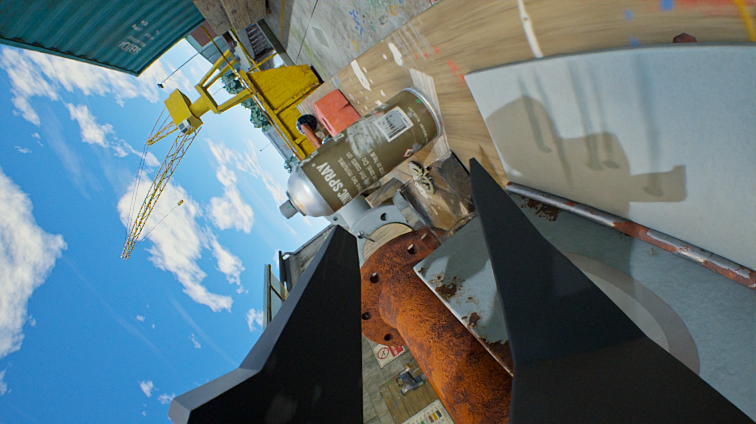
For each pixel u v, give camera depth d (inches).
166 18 110.01
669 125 3.12
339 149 10.18
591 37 3.65
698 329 2.88
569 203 6.58
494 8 4.99
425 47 8.18
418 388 90.67
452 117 9.92
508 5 4.63
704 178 2.94
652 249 4.45
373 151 10.27
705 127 2.54
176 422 2.06
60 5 46.25
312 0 84.41
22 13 34.81
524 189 8.10
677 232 3.95
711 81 2.11
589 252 5.44
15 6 31.21
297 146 160.57
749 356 1.98
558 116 5.30
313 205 10.34
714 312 2.82
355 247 4.18
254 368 2.73
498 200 2.17
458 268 7.53
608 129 4.33
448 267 7.78
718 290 2.97
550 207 7.21
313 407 2.93
